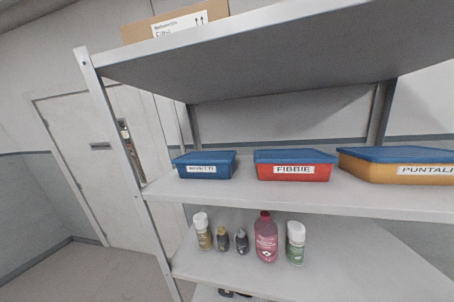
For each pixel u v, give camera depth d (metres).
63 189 1.214
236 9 0.527
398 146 0.366
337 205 0.234
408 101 0.502
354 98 0.535
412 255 0.427
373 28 0.195
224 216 0.679
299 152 0.385
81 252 1.325
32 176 1.244
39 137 1.051
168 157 0.820
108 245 1.342
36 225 1.248
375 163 0.285
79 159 1.030
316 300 0.336
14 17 0.713
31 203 1.228
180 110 0.716
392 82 0.474
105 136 0.895
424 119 0.508
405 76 0.482
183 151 0.780
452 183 0.266
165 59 0.239
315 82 0.446
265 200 0.265
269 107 0.615
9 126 1.091
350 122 0.564
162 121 0.762
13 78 0.909
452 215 0.199
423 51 0.279
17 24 0.753
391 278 0.371
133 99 0.757
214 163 0.361
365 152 0.333
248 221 0.632
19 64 0.859
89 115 0.867
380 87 0.498
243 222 0.627
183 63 0.258
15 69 0.880
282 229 0.570
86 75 0.258
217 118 0.685
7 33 0.802
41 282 1.071
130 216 1.121
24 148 1.143
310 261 0.431
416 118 0.513
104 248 1.353
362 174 0.319
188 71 0.294
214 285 0.396
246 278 0.396
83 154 1.001
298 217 0.635
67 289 1.008
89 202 1.189
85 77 0.260
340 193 0.271
